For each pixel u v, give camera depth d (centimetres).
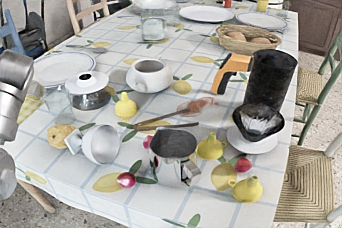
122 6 219.6
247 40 110.8
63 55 95.9
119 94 79.8
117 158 61.0
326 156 99.7
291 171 94.0
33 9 213.8
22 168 60.6
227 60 70.0
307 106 169.1
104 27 121.3
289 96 81.1
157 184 55.8
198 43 107.6
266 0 144.1
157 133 54.2
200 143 61.6
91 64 89.7
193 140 53.4
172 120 71.4
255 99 65.8
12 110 26.6
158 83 76.5
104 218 121.2
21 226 111.5
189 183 51.9
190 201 52.6
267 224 48.0
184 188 55.1
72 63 93.0
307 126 140.1
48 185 60.5
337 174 142.7
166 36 112.4
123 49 102.5
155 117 72.2
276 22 129.3
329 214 76.5
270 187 55.2
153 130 68.4
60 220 117.7
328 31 234.3
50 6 232.9
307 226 95.8
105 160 59.8
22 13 203.4
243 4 157.2
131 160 60.7
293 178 91.4
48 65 92.2
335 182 138.2
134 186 55.1
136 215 53.3
